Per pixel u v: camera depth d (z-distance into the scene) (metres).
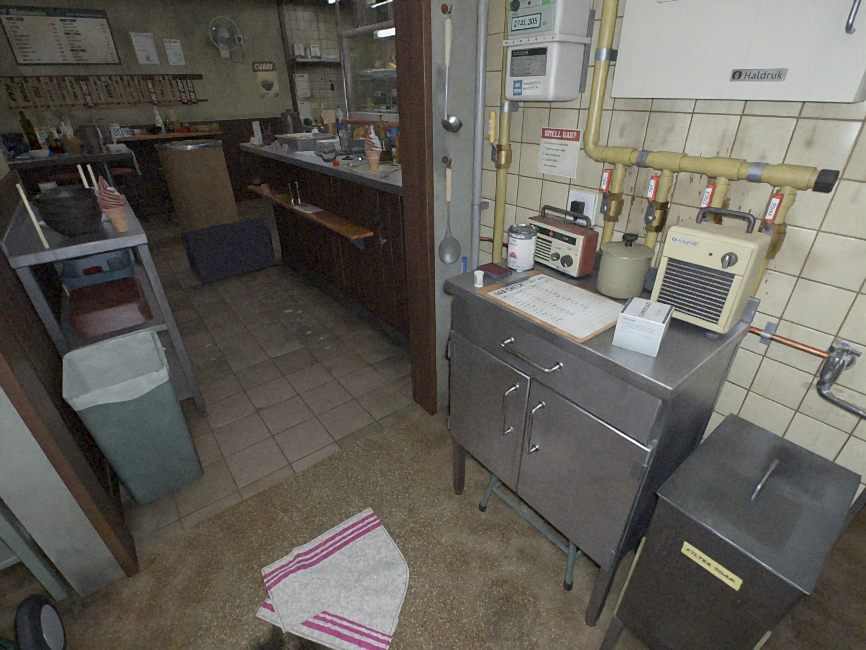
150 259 1.521
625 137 1.055
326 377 2.153
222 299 2.983
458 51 1.289
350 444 1.741
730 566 0.706
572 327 0.859
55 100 4.218
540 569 1.273
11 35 3.865
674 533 0.778
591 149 1.074
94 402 1.240
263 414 1.908
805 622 1.123
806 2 0.658
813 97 0.689
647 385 0.722
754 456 0.850
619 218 1.137
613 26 0.949
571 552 1.175
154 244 4.119
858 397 0.843
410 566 1.287
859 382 0.834
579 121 1.139
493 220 1.518
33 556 1.102
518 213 1.414
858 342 0.817
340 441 1.757
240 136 5.434
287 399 2.004
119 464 1.367
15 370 0.914
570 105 1.144
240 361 2.288
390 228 2.057
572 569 1.193
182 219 4.007
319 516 1.444
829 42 0.652
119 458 1.359
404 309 2.197
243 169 5.607
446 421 1.856
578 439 0.915
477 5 1.268
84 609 1.174
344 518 1.436
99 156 3.085
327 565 1.285
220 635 1.120
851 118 0.728
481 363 1.111
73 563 1.147
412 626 1.139
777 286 0.897
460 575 1.261
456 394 1.261
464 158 1.463
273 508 1.472
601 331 0.846
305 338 2.496
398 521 1.424
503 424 1.057
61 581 1.196
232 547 1.344
